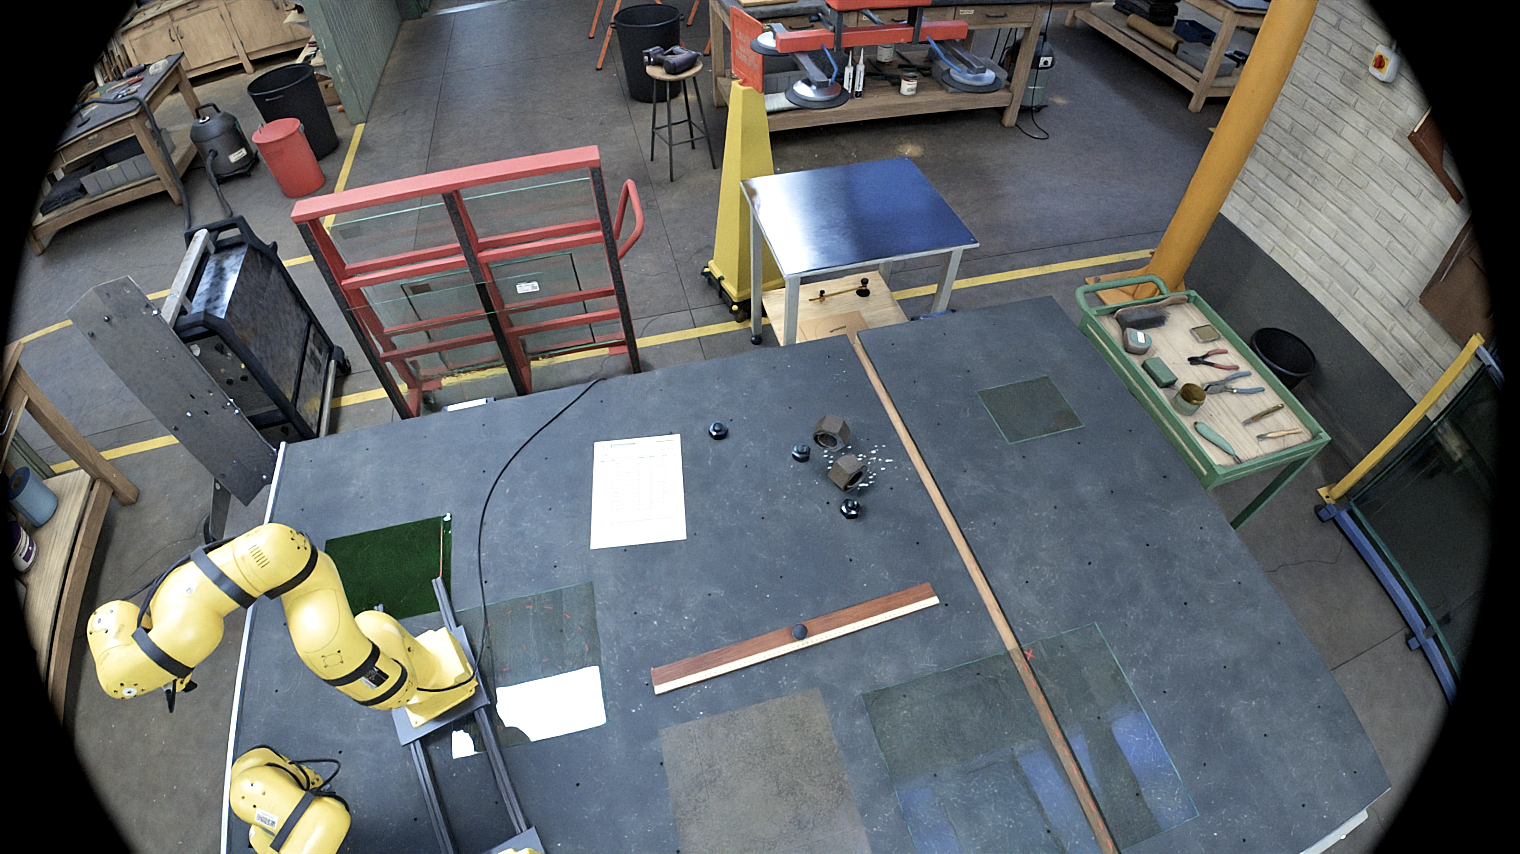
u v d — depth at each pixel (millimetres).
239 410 2007
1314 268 2559
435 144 4304
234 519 2300
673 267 3398
